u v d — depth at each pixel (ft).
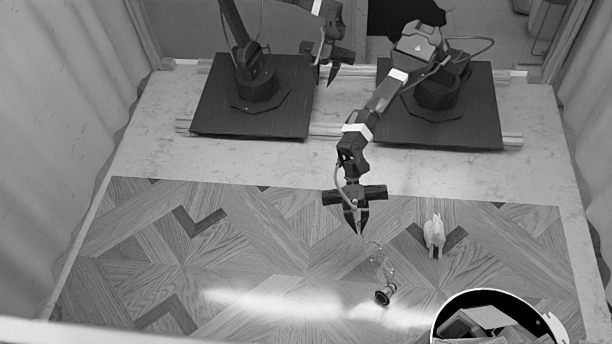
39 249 4.048
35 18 3.742
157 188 4.695
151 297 4.021
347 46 7.611
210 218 4.448
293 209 4.445
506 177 4.502
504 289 3.857
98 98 4.791
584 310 3.717
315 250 4.180
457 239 4.150
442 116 4.767
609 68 4.133
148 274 4.149
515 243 4.090
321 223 4.337
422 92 4.735
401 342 3.665
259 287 4.010
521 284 3.872
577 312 3.708
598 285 3.827
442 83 4.680
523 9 9.933
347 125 3.540
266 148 4.910
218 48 7.947
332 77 4.207
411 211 4.348
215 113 5.044
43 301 6.893
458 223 4.242
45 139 3.956
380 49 9.665
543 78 5.105
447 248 4.106
